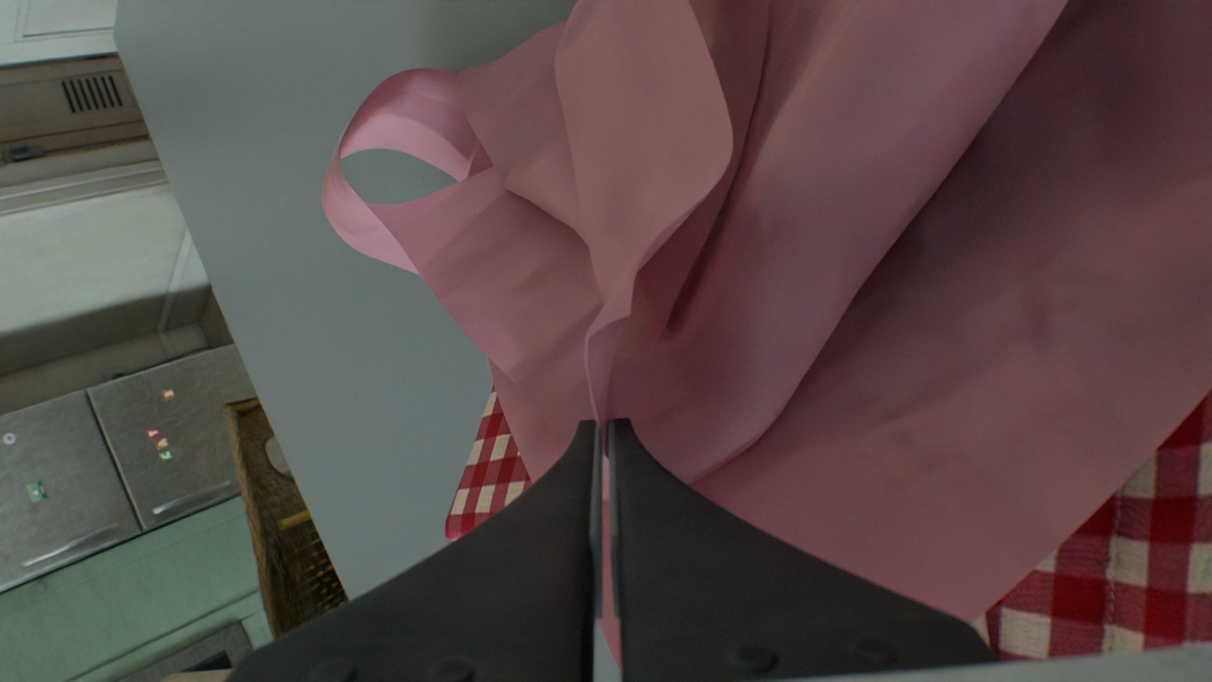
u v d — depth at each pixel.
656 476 0.135
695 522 0.114
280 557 1.552
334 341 0.568
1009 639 0.165
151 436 3.048
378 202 0.463
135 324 3.626
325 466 0.660
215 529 3.158
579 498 0.127
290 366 0.650
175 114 0.683
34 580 2.813
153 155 2.594
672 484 0.131
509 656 0.082
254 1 0.506
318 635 0.087
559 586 0.097
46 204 2.360
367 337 0.527
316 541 1.620
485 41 0.351
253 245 0.631
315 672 0.079
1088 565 0.158
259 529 1.492
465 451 0.476
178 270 3.275
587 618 0.095
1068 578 0.159
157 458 3.042
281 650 0.084
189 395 3.186
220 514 3.181
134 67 0.736
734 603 0.090
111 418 2.995
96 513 2.861
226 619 3.062
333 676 0.078
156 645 2.897
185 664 2.910
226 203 0.650
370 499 0.609
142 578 2.953
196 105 0.638
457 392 0.461
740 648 0.079
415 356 0.485
